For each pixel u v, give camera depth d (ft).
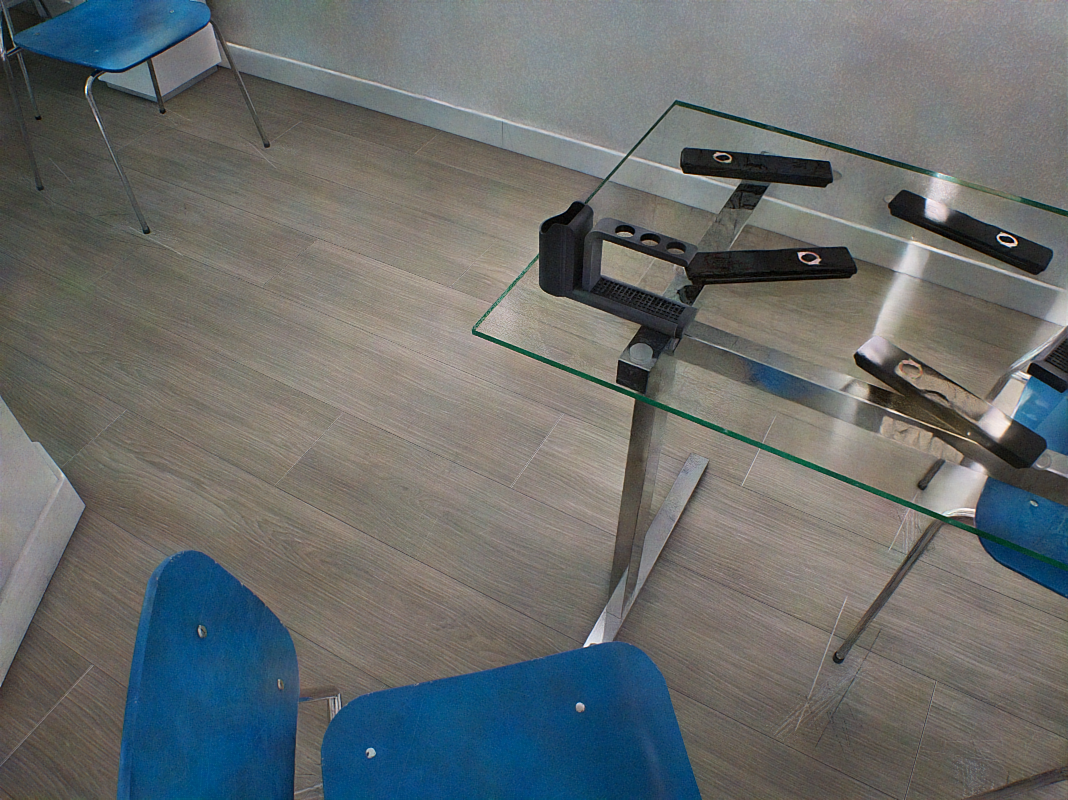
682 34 6.751
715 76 6.853
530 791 2.958
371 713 3.108
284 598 5.086
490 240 7.430
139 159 8.359
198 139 8.599
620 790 2.946
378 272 7.140
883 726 4.549
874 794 4.308
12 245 7.435
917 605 5.042
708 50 6.733
